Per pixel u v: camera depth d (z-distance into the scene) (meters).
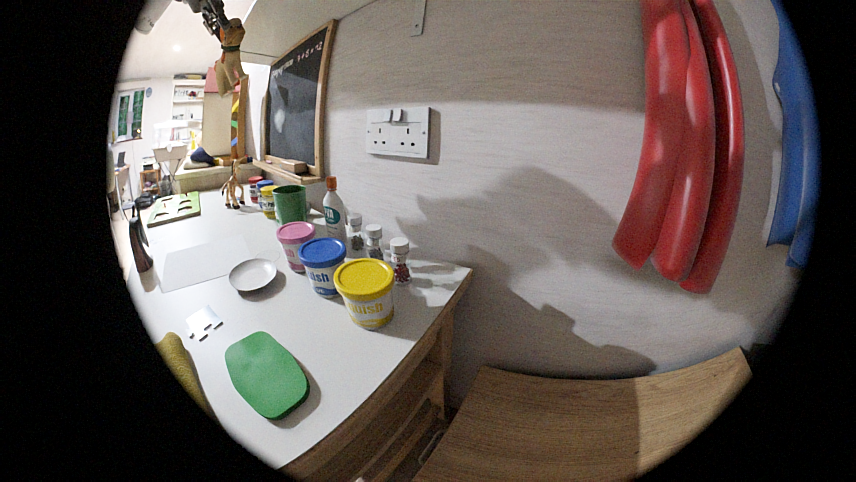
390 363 0.133
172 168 1.079
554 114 0.269
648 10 0.139
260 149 0.717
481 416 0.193
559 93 0.263
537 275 0.300
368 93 0.389
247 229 0.291
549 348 0.299
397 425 0.148
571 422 0.145
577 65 0.248
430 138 0.344
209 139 0.601
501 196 0.310
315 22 0.400
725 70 0.092
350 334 0.157
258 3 0.228
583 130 0.257
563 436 0.118
